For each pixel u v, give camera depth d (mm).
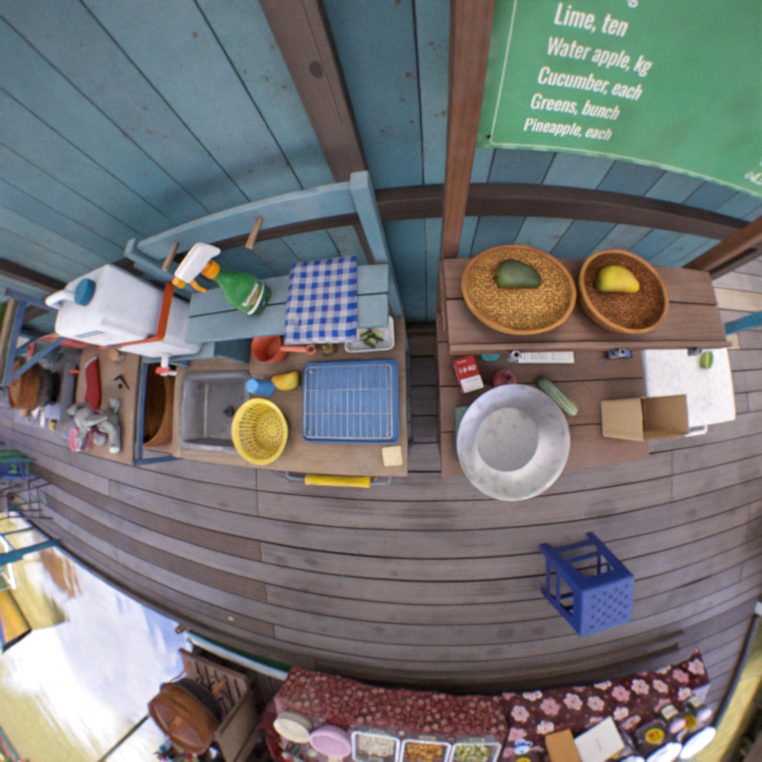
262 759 975
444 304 547
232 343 869
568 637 1231
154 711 827
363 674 1308
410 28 219
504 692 1164
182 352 739
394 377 884
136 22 133
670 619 1110
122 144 304
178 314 664
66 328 440
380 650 1377
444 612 1385
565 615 1024
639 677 884
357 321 551
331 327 547
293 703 968
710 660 922
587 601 892
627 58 137
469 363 784
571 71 169
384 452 851
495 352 514
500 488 518
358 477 903
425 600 1413
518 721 844
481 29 138
